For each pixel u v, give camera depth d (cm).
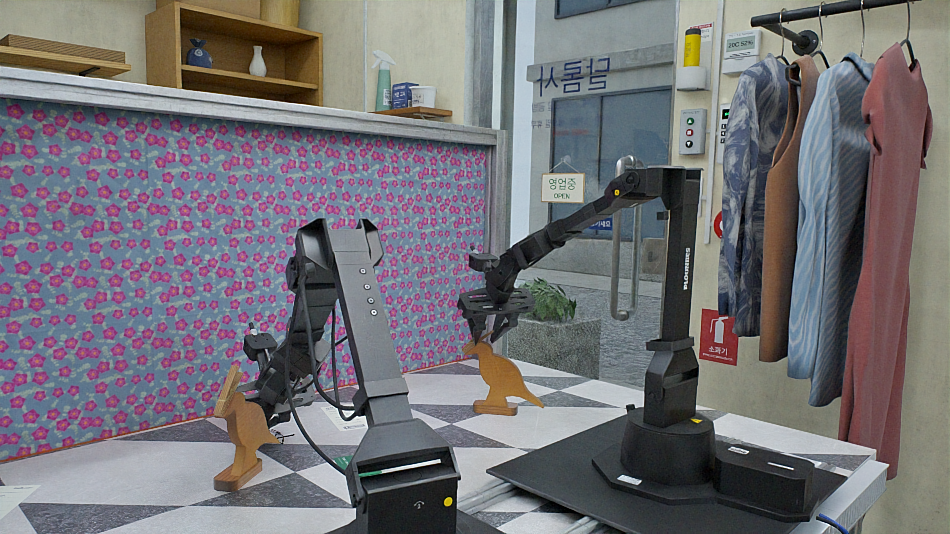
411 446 63.1
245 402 97.7
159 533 83.2
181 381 122.4
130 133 112.4
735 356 199.5
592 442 110.2
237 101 121.0
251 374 132.1
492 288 124.1
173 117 117.1
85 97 103.7
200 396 125.1
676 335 94.6
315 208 139.0
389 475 62.0
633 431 95.6
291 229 135.5
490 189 173.6
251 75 317.7
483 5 271.7
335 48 336.1
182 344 121.9
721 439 120.3
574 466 100.2
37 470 100.8
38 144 103.2
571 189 245.9
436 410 133.1
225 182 124.8
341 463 105.5
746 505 86.7
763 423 129.6
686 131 202.3
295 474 101.4
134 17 311.4
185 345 122.3
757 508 85.9
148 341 117.6
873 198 127.6
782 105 155.8
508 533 85.1
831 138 130.2
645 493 89.9
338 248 74.5
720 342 202.5
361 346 68.2
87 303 110.1
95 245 110.2
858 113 145.7
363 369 66.7
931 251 163.4
